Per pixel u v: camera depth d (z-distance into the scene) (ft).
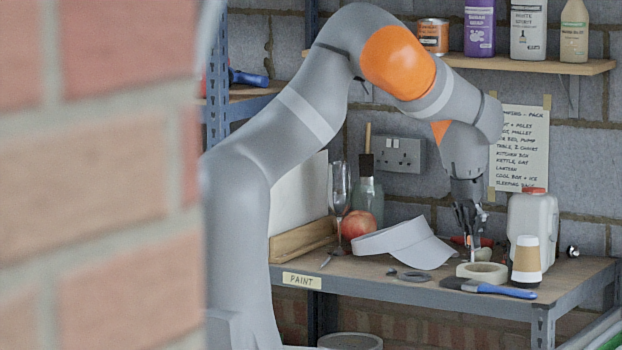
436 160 12.260
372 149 12.404
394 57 9.627
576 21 11.076
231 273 9.623
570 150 11.664
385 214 12.587
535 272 10.745
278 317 13.314
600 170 11.571
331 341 12.560
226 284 9.650
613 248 11.629
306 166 11.900
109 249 2.683
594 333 11.042
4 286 2.451
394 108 12.369
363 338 12.635
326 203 12.233
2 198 2.427
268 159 9.864
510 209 11.060
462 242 11.959
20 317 2.492
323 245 12.054
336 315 12.978
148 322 2.806
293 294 13.191
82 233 2.612
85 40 2.570
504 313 10.534
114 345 2.722
